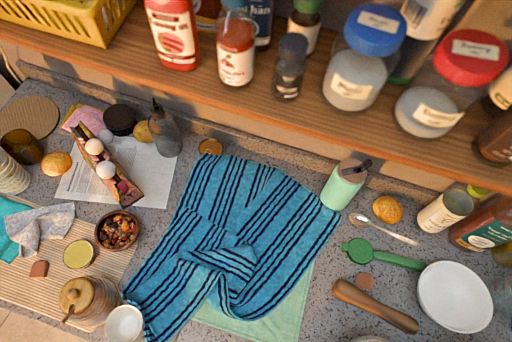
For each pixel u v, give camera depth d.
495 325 0.842
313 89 0.556
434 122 0.471
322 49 0.592
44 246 0.901
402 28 0.431
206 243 0.898
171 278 0.861
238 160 1.013
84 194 0.968
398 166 0.890
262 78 0.564
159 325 0.811
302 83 0.560
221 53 0.493
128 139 1.046
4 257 0.886
